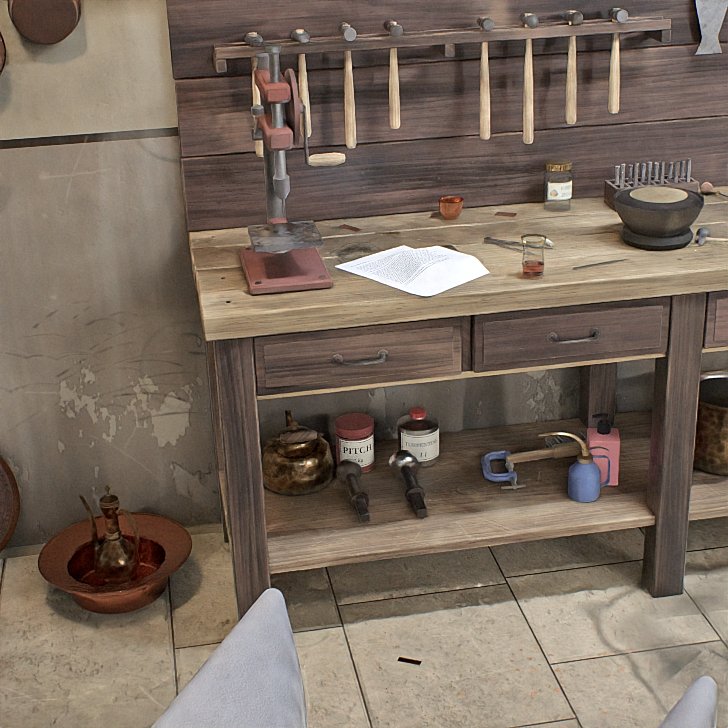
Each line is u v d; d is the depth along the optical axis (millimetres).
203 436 3461
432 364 2817
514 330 2820
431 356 2809
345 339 2756
